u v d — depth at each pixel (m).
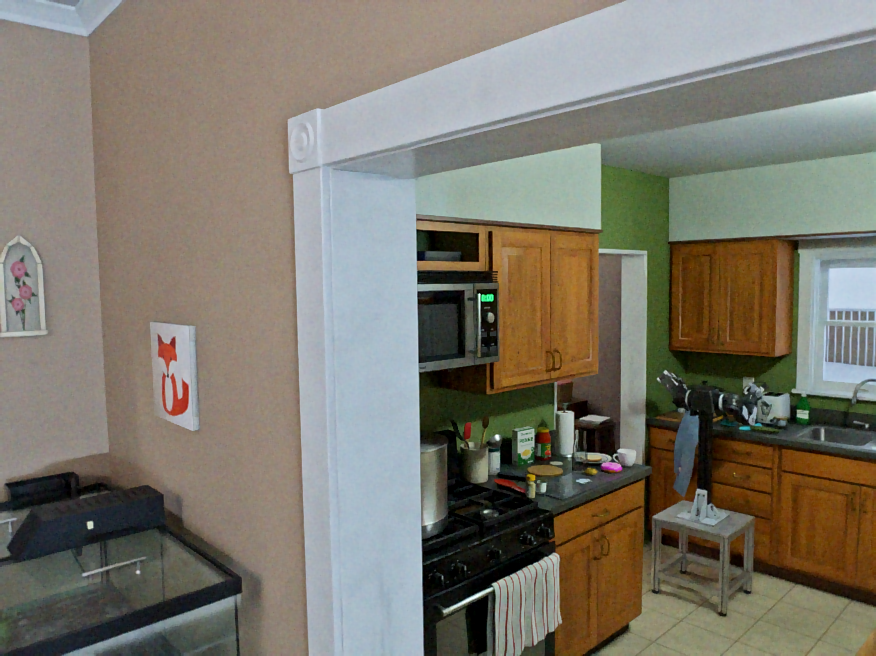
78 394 2.083
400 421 1.255
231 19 1.349
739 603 3.748
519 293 3.049
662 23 0.653
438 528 2.381
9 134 1.917
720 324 4.431
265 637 1.414
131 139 1.818
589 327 3.467
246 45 1.309
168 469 1.767
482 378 2.967
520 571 2.478
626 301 4.573
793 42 0.567
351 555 1.189
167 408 1.691
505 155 1.029
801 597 3.797
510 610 2.413
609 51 0.699
